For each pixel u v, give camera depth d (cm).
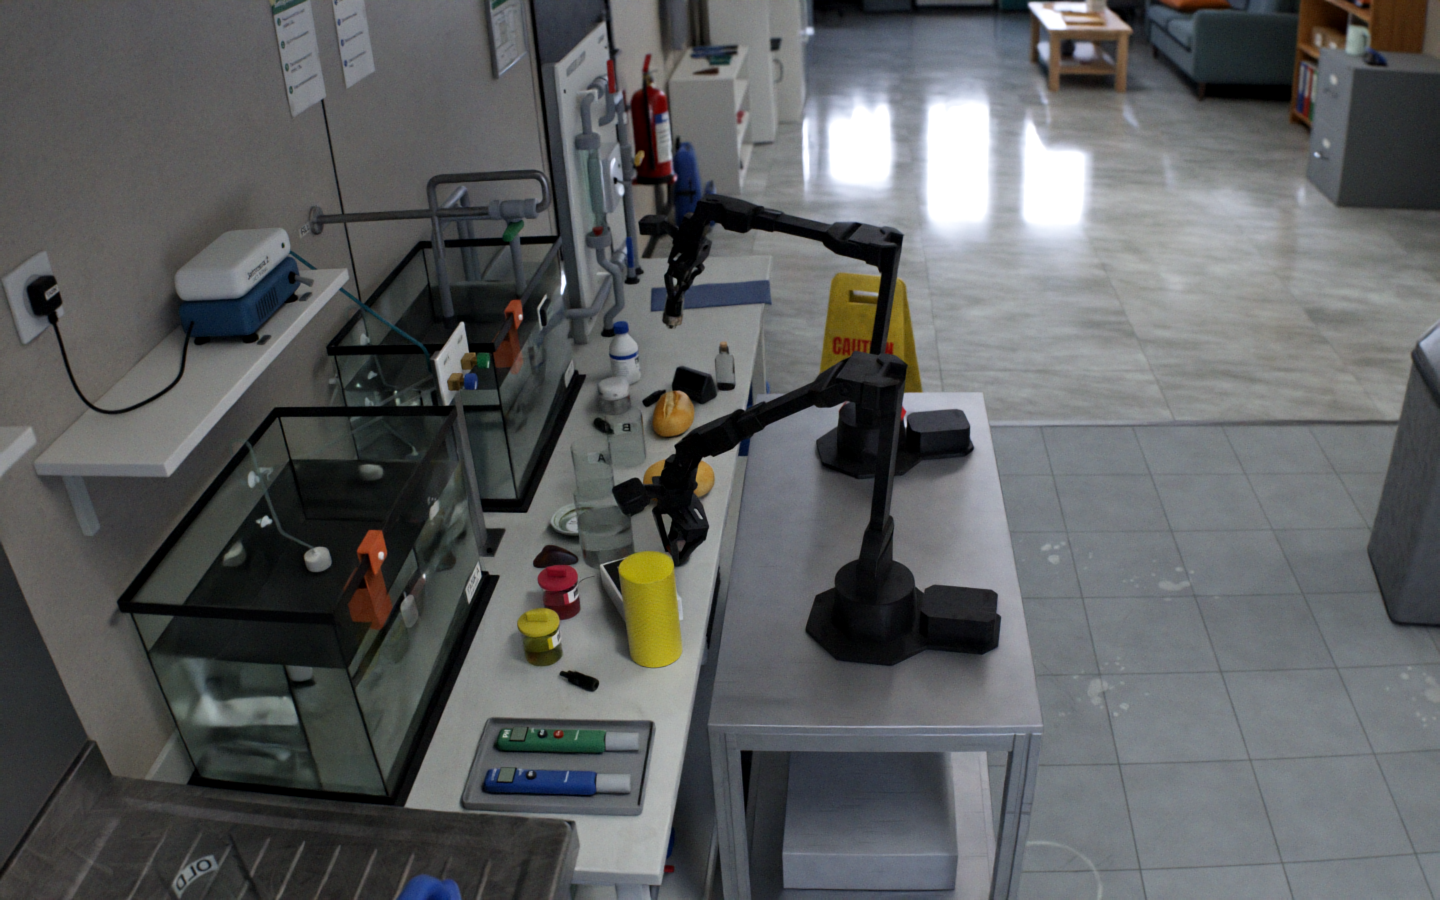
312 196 200.0
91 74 134.8
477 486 198.8
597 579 192.3
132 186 145.7
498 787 150.3
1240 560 306.6
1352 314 436.4
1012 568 197.2
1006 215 547.9
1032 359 417.4
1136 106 715.3
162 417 133.5
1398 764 236.1
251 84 176.4
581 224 259.7
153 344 152.0
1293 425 365.9
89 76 134.5
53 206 129.1
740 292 290.4
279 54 185.2
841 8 1012.3
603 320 272.9
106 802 132.6
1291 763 241.1
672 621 170.0
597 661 174.5
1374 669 263.6
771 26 666.8
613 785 149.7
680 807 224.9
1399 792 229.1
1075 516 331.1
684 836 218.4
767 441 239.2
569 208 254.6
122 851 126.4
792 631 187.1
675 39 555.8
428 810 131.0
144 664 148.4
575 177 253.7
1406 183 532.8
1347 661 267.3
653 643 170.1
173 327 157.0
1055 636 286.7
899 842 203.2
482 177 193.6
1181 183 580.5
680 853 214.7
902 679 175.4
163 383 141.7
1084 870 223.0
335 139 208.4
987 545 203.4
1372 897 206.7
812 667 179.2
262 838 128.5
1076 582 304.8
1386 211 537.5
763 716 170.6
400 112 239.1
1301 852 219.4
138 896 120.5
